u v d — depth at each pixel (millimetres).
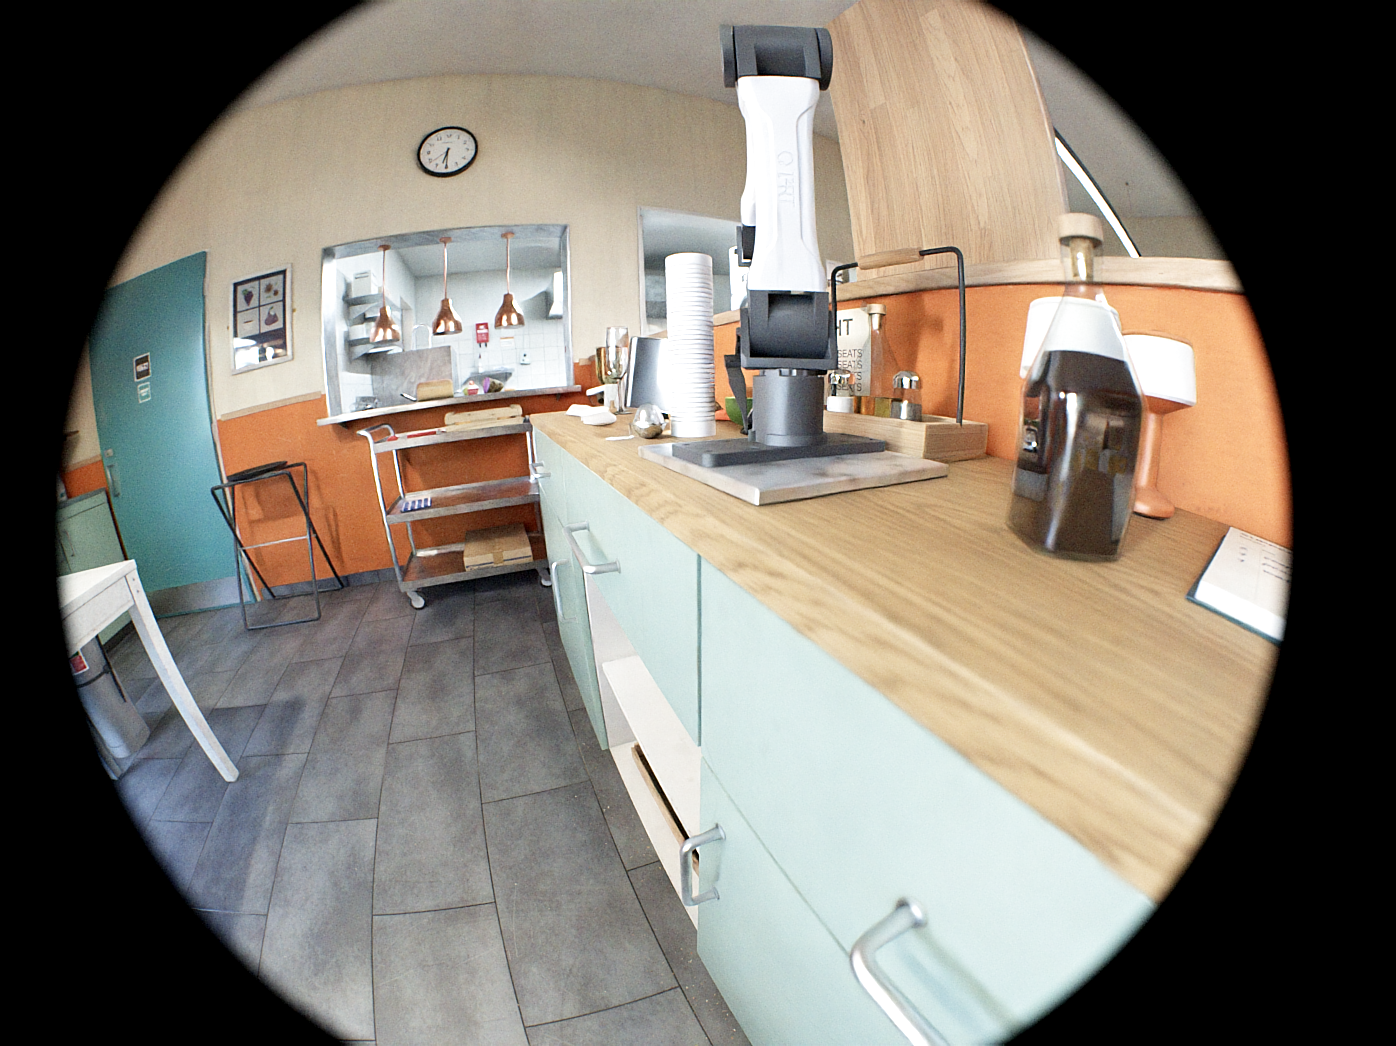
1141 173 1318
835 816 173
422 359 3104
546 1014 437
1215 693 60
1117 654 92
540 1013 437
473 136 1609
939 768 117
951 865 107
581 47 1407
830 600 157
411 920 574
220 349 1430
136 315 1033
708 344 547
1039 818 79
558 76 1648
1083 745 67
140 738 707
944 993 94
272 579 1906
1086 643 101
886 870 139
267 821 687
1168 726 59
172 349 1236
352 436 1936
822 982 183
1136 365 198
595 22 1209
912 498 270
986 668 101
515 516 2445
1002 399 436
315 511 1945
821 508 252
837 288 639
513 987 481
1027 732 82
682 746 700
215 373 1454
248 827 643
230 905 418
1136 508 221
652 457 399
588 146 1903
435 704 1285
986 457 445
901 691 126
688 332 528
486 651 1606
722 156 2201
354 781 913
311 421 1809
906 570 166
